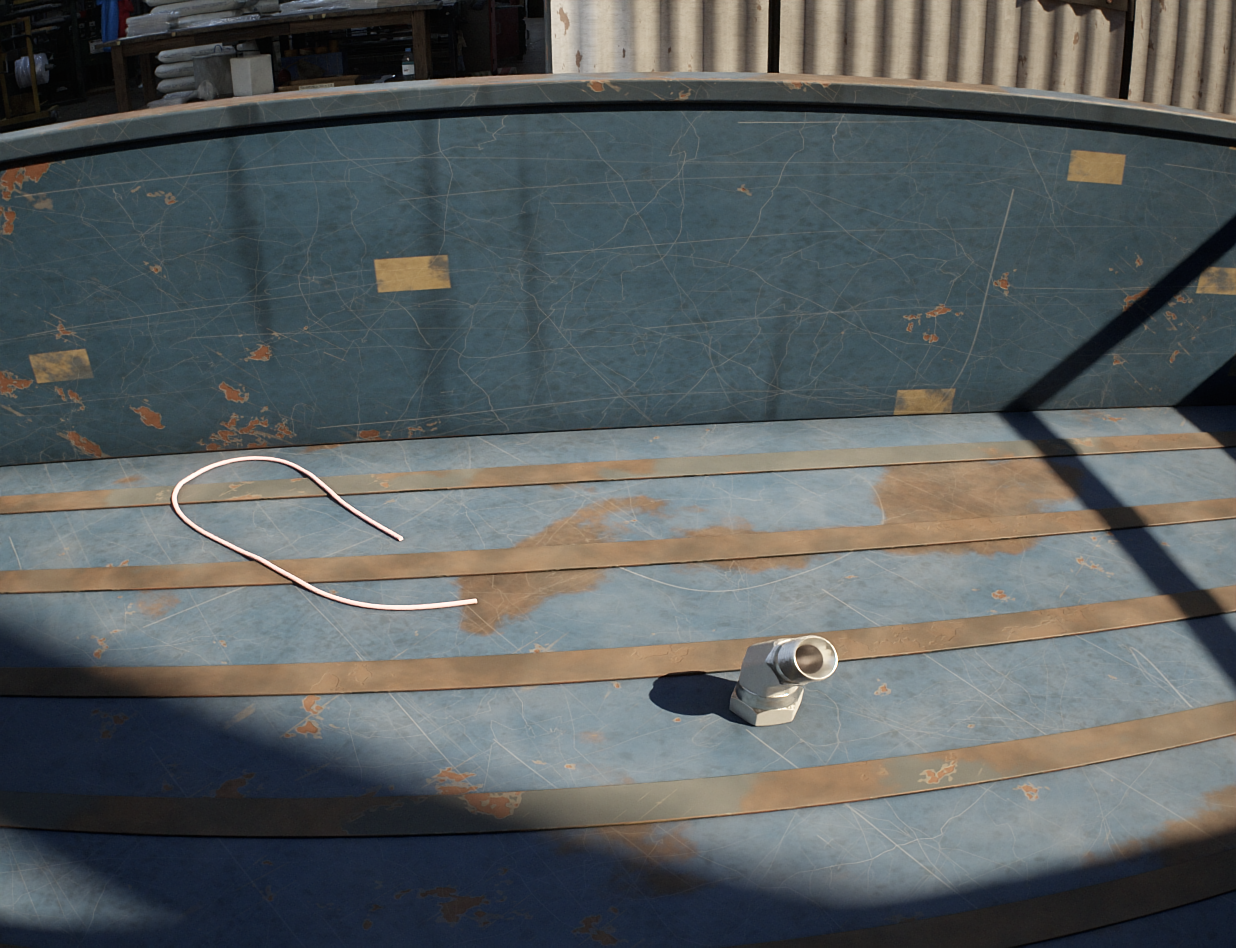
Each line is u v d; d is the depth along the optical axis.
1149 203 0.707
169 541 0.668
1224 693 0.513
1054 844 0.429
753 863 0.432
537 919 0.405
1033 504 0.699
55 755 0.482
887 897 0.409
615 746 0.503
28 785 0.460
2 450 0.753
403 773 0.485
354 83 5.430
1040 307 0.763
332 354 0.735
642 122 0.643
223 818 0.449
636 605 0.607
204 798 0.461
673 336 0.754
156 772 0.477
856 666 0.554
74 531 0.678
